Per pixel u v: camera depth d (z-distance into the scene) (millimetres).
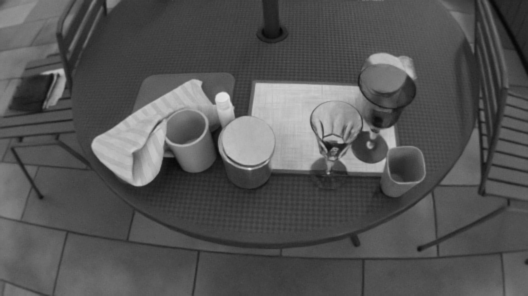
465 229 1038
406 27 892
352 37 879
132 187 699
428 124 725
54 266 1338
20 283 1293
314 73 820
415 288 1200
